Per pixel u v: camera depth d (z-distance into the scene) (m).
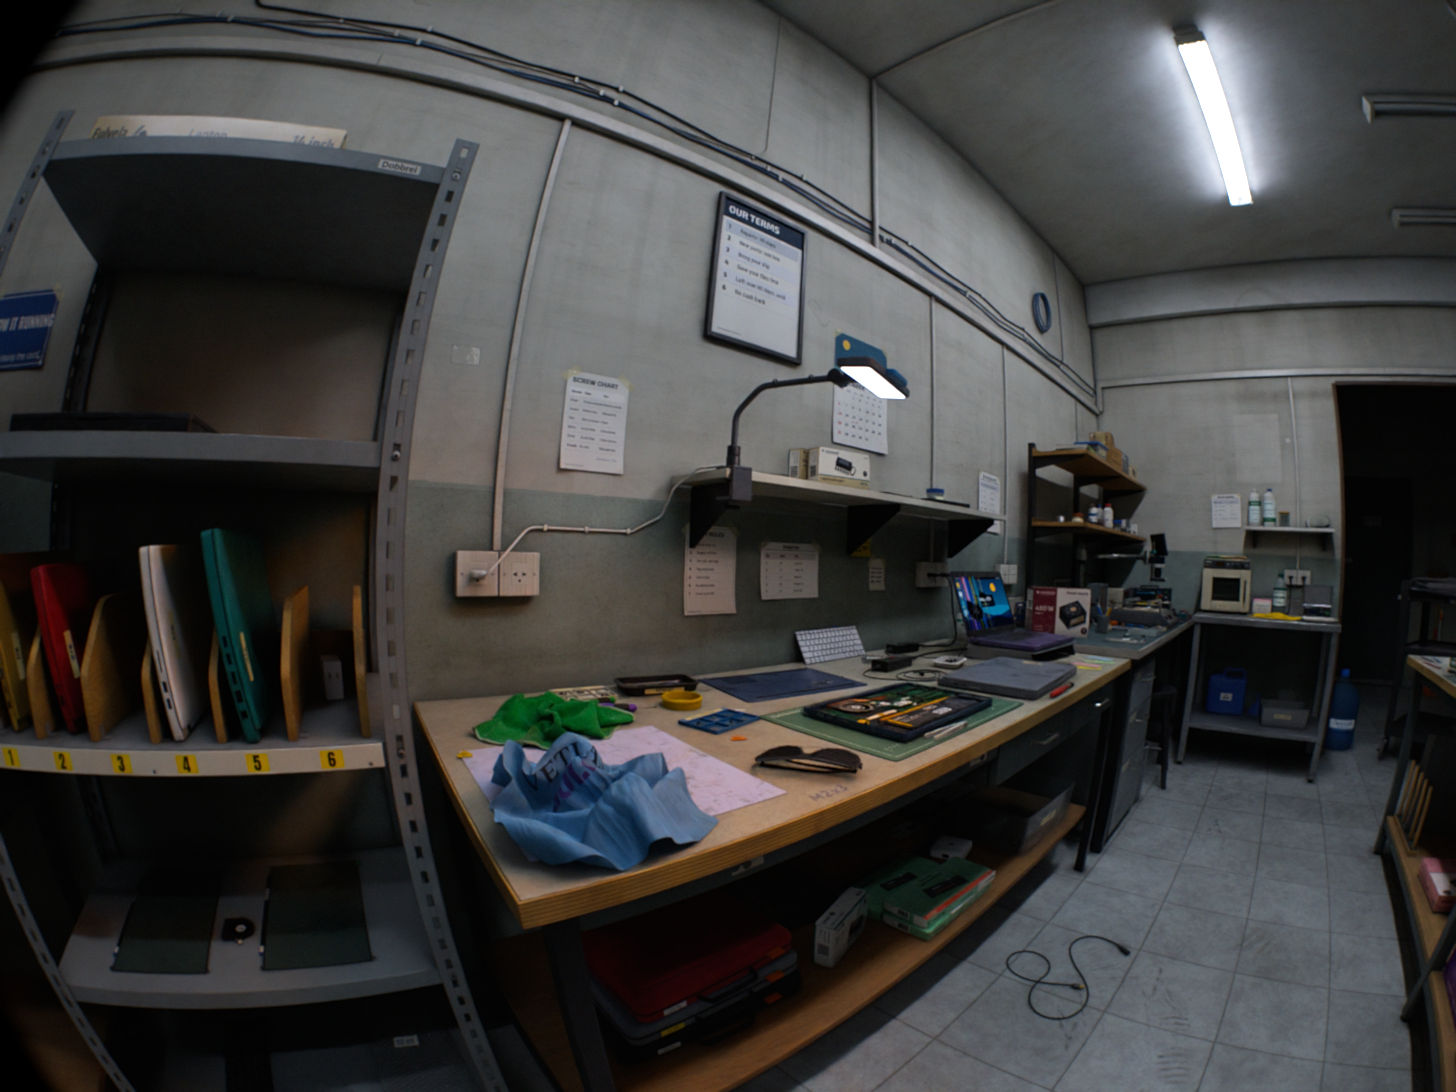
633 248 1.159
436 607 0.920
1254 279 2.519
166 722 0.353
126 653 0.360
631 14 1.024
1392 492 3.580
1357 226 1.721
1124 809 1.940
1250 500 2.649
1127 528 3.027
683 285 1.265
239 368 0.603
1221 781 2.246
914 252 1.931
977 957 1.250
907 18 1.376
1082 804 1.870
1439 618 3.116
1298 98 1.142
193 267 0.466
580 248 1.067
